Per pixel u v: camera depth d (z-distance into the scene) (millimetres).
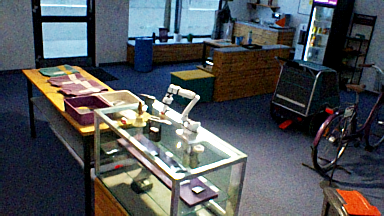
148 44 6820
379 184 3783
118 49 7221
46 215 2821
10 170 3363
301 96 4575
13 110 4672
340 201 2517
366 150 4176
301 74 4570
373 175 3957
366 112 6001
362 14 6892
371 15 6795
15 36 5974
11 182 3187
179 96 5431
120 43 7204
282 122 5197
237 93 5964
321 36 7582
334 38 6973
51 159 3619
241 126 4908
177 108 5320
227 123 4960
